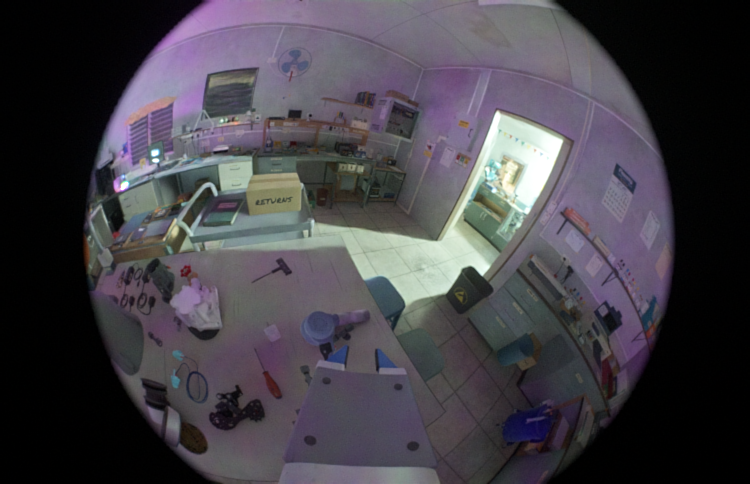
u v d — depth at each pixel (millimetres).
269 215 676
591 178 602
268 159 1494
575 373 359
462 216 3733
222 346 259
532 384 670
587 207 701
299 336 380
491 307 1154
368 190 2696
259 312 386
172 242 373
